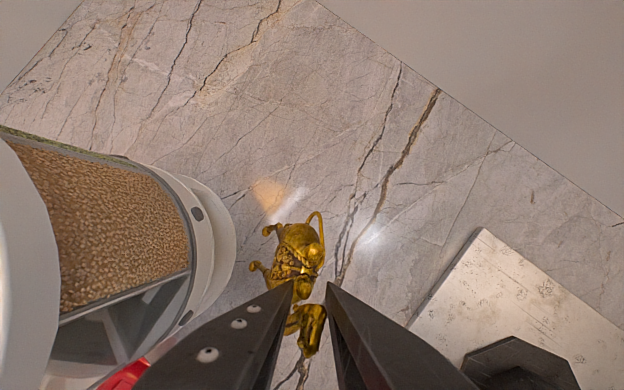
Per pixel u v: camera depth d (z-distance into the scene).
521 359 0.371
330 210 0.419
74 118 0.441
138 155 0.434
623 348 0.378
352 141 0.428
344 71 0.438
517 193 0.415
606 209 0.410
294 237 0.132
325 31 0.445
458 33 0.328
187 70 0.444
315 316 0.101
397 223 0.415
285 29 0.446
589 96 0.289
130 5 0.457
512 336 0.380
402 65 0.437
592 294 0.399
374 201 0.419
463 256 0.393
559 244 0.407
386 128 0.428
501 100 0.371
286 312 0.104
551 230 0.409
